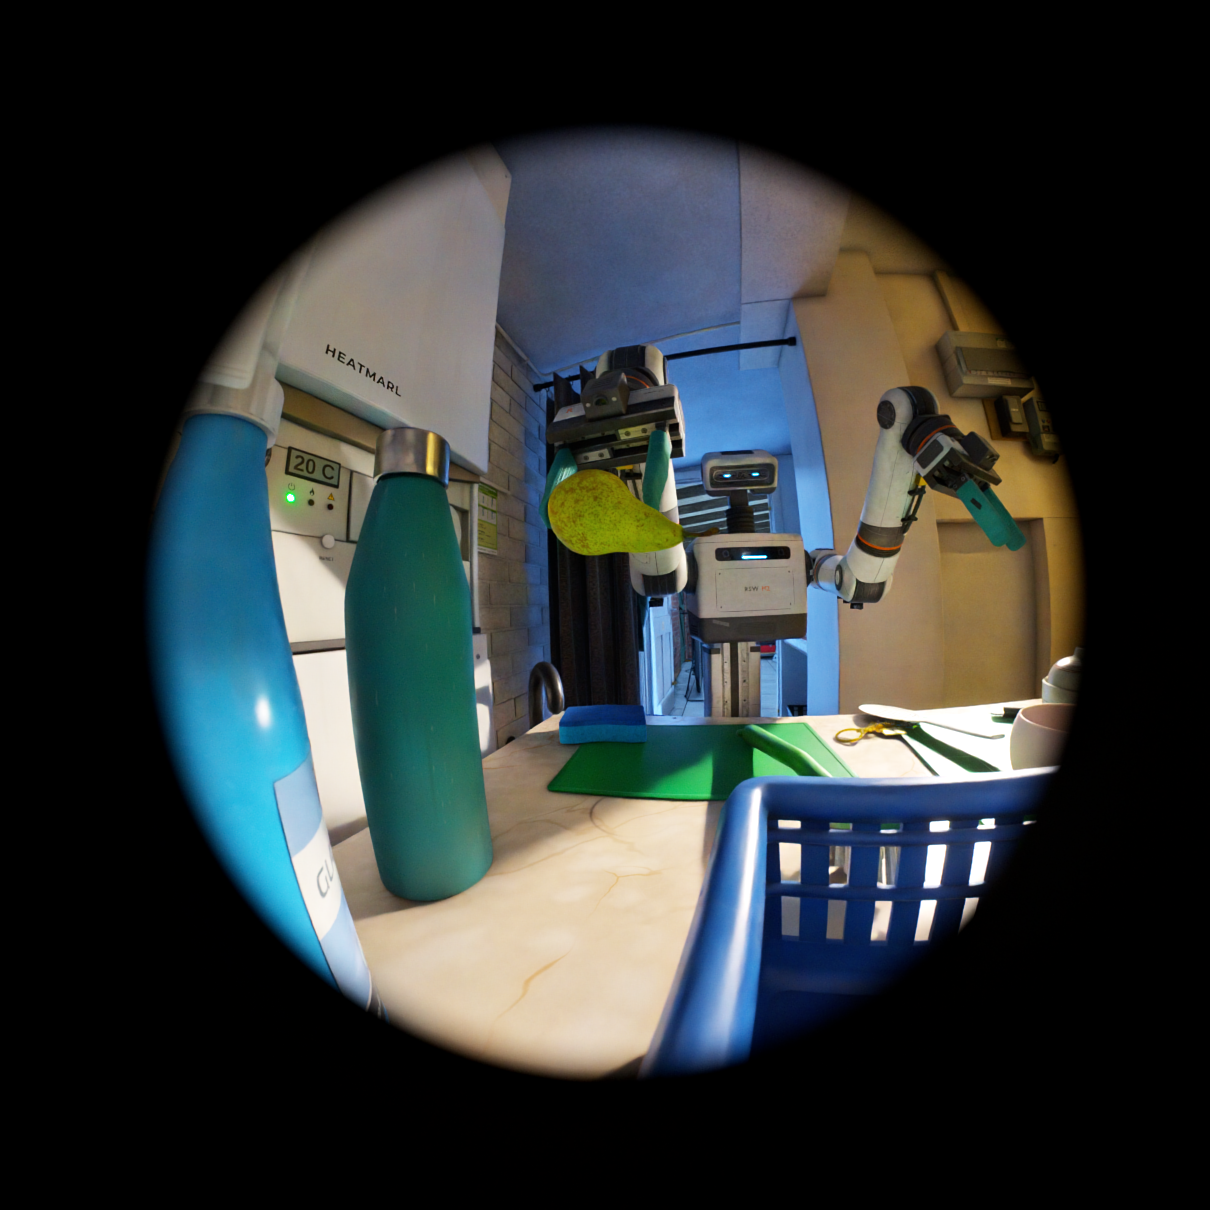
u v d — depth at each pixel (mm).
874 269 978
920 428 340
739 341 1257
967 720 322
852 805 101
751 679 1038
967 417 924
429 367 384
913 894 90
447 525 186
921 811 91
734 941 54
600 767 331
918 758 271
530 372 1324
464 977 110
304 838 67
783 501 2401
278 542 258
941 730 312
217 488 68
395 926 132
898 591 919
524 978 113
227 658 60
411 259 328
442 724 165
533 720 545
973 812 84
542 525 1412
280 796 63
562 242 781
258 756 60
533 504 1346
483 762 347
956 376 877
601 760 348
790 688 2335
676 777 302
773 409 1780
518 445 1244
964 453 294
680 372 1457
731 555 852
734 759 329
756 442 2206
